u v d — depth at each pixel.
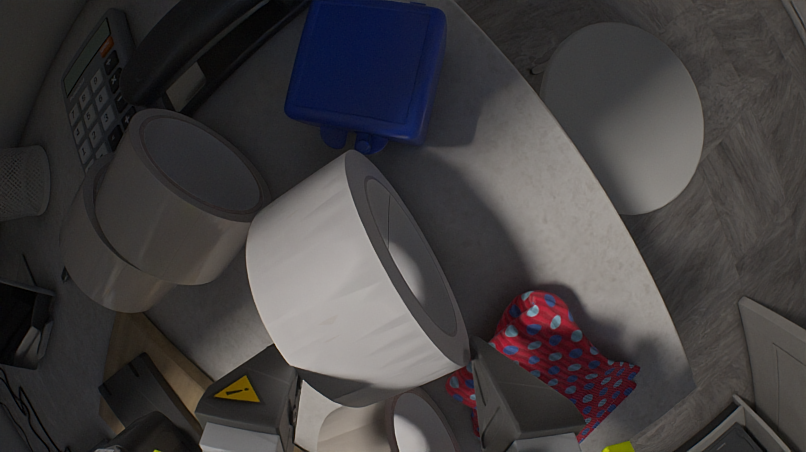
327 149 0.203
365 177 0.142
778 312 0.844
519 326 0.175
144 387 0.235
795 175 0.741
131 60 0.148
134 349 0.239
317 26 0.139
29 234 0.267
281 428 0.086
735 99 0.754
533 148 0.188
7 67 0.163
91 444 0.333
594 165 0.461
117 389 0.245
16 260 0.284
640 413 0.210
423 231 0.205
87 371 0.288
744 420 0.848
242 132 0.208
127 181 0.122
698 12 0.717
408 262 0.192
